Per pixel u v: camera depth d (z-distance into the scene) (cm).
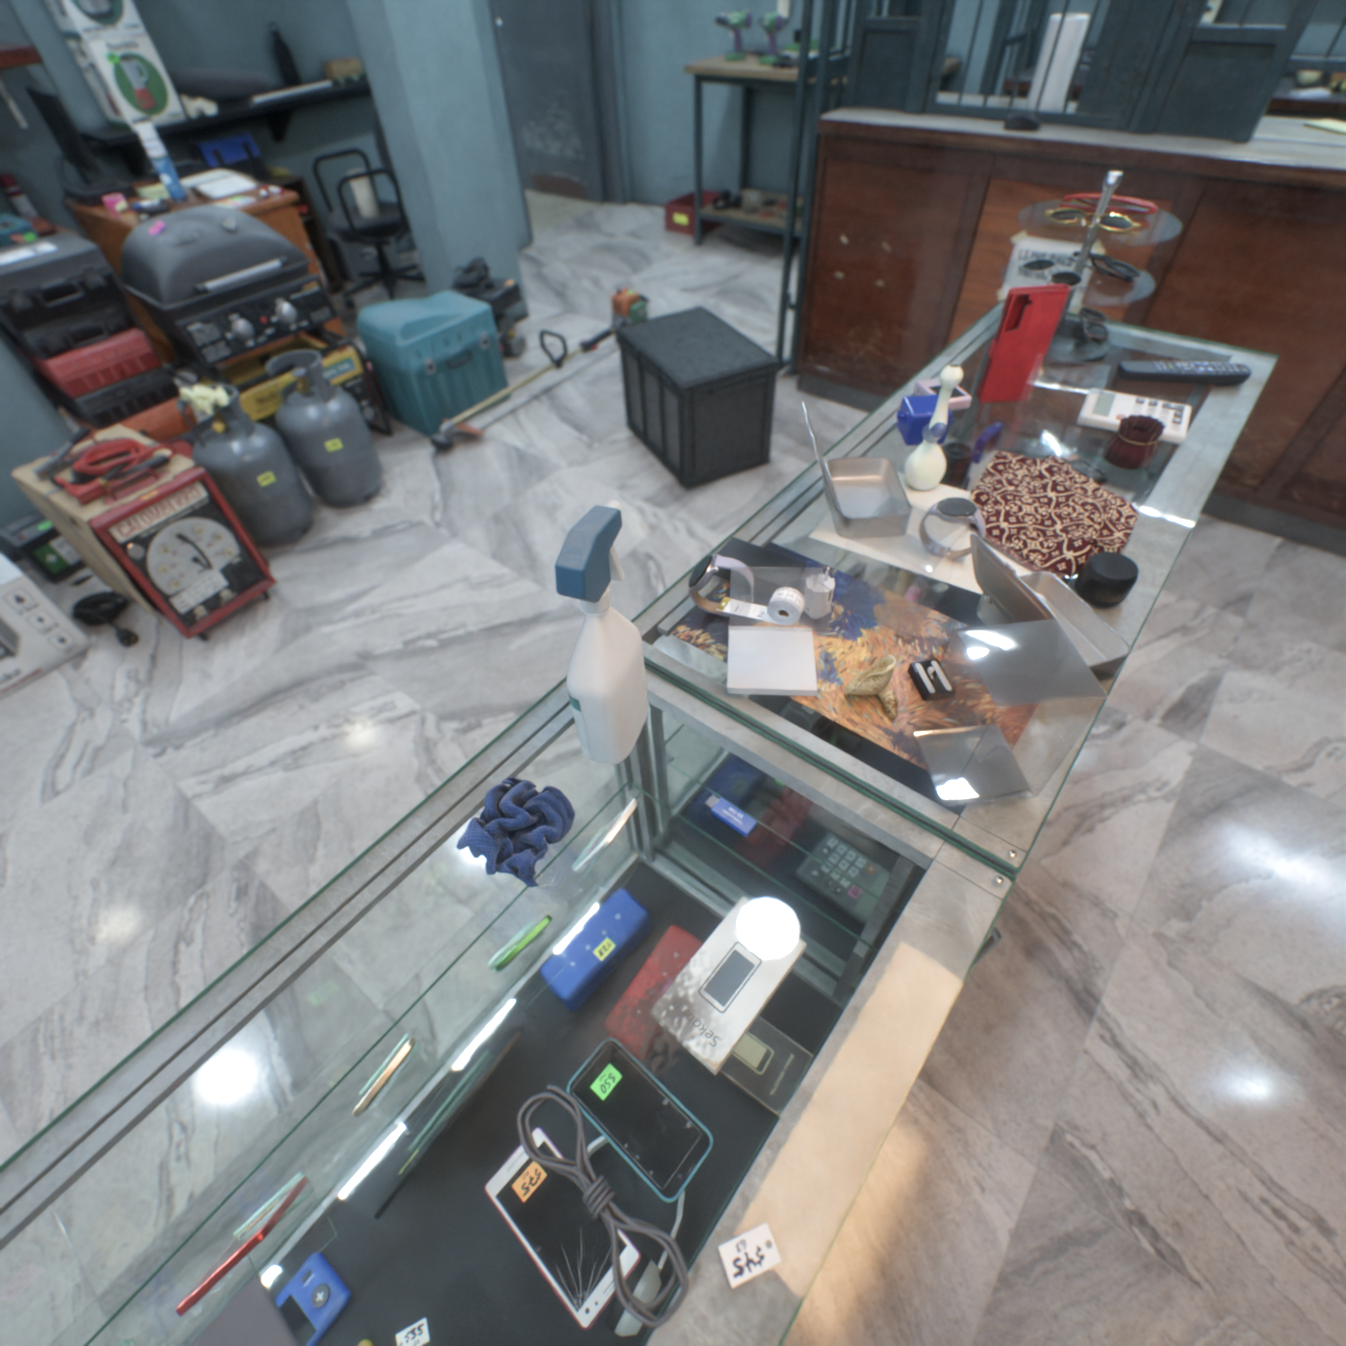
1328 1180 119.8
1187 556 228.5
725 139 452.2
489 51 388.7
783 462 277.5
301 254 251.5
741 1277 43.5
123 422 250.7
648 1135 69.1
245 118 370.3
